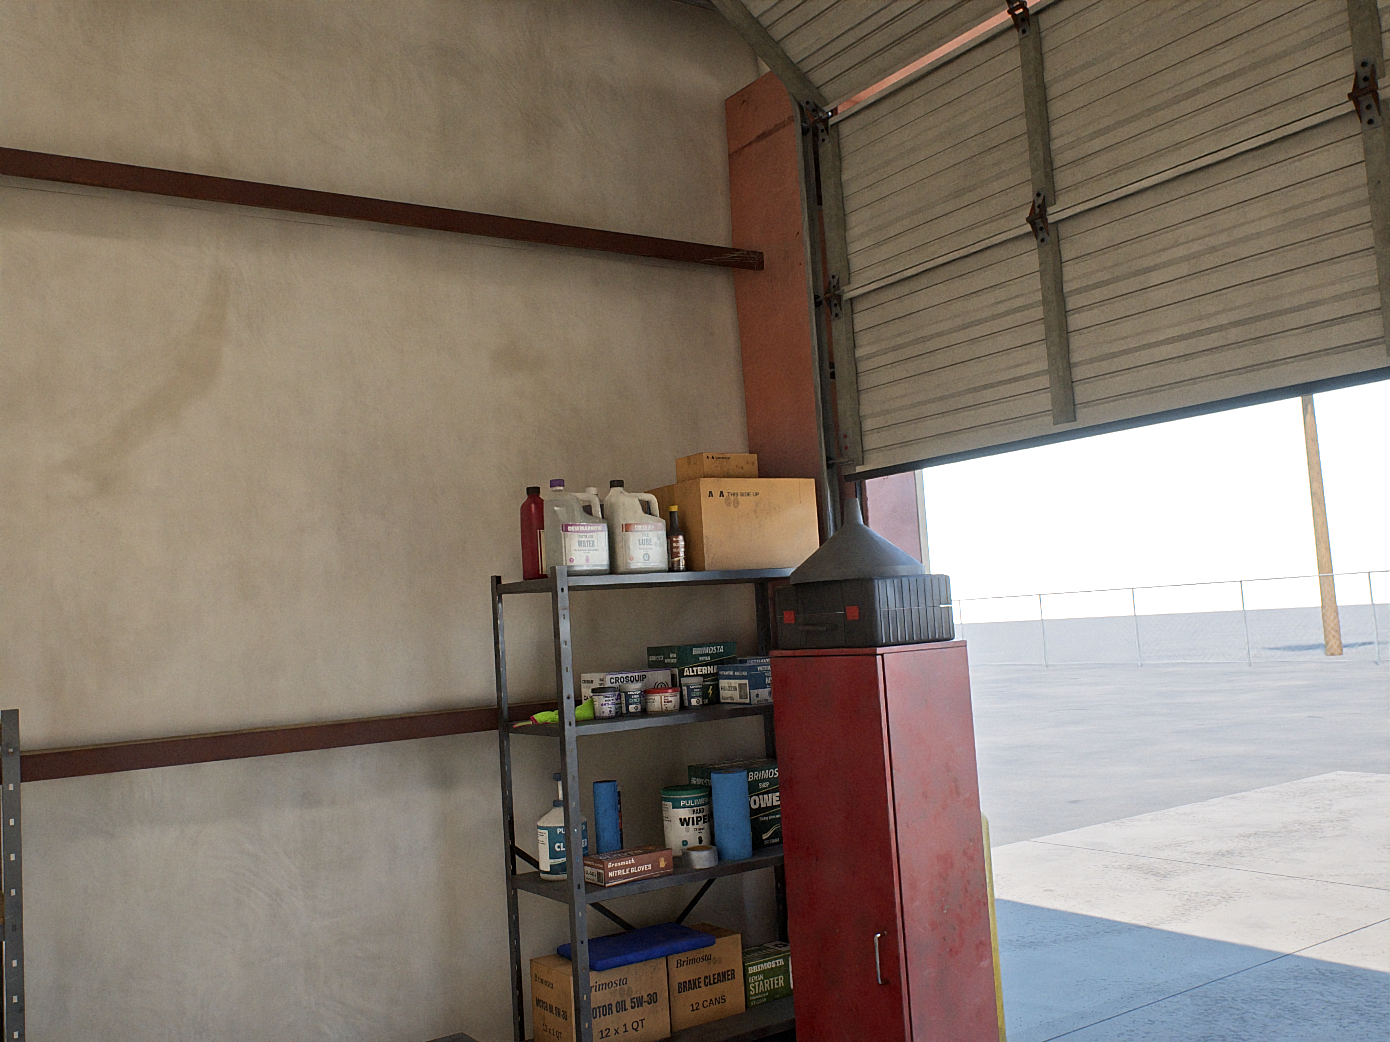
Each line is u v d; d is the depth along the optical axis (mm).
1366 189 2858
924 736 3618
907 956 3496
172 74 3800
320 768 3842
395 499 4047
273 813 3744
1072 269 3557
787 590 3907
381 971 3860
